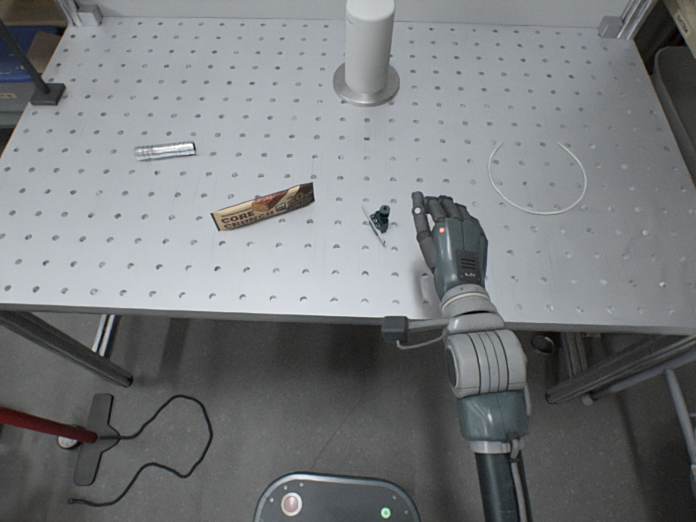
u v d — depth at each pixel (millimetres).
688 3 1081
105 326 1310
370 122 964
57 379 1445
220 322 1536
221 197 873
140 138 945
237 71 1040
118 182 891
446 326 514
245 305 768
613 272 795
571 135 947
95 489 1295
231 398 1418
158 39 1096
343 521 1051
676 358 1012
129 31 1111
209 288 783
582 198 870
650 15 1878
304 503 1068
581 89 1012
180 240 828
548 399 1390
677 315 757
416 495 1289
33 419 1062
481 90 1009
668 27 1772
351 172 901
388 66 961
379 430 1372
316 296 775
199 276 793
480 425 457
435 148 930
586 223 844
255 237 831
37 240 829
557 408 1400
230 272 797
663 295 774
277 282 788
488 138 942
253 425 1380
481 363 465
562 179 892
